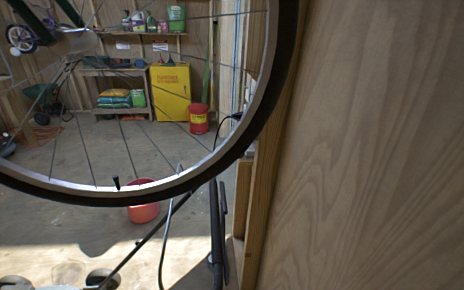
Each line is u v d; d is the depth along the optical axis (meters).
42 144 2.719
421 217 0.265
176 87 3.138
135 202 0.448
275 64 0.334
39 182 0.412
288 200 0.701
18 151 2.560
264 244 1.011
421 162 0.264
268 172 0.808
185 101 3.258
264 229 0.978
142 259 1.436
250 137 0.394
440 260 0.242
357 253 0.381
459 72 0.220
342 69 0.413
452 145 0.229
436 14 0.241
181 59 3.454
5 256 1.415
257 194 0.862
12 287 1.025
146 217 1.672
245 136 0.394
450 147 0.231
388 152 0.312
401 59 0.288
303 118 0.582
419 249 0.267
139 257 1.448
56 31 0.263
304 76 0.571
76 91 3.468
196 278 1.339
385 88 0.315
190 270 1.381
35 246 1.491
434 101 0.247
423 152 0.261
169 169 2.325
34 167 2.292
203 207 1.857
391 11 0.301
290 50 0.323
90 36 0.319
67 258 1.425
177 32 3.056
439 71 0.240
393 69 0.301
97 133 3.024
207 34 3.306
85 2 2.959
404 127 0.286
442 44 0.236
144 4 3.037
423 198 0.262
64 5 0.317
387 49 0.310
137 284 1.298
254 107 0.373
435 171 0.247
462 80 0.218
